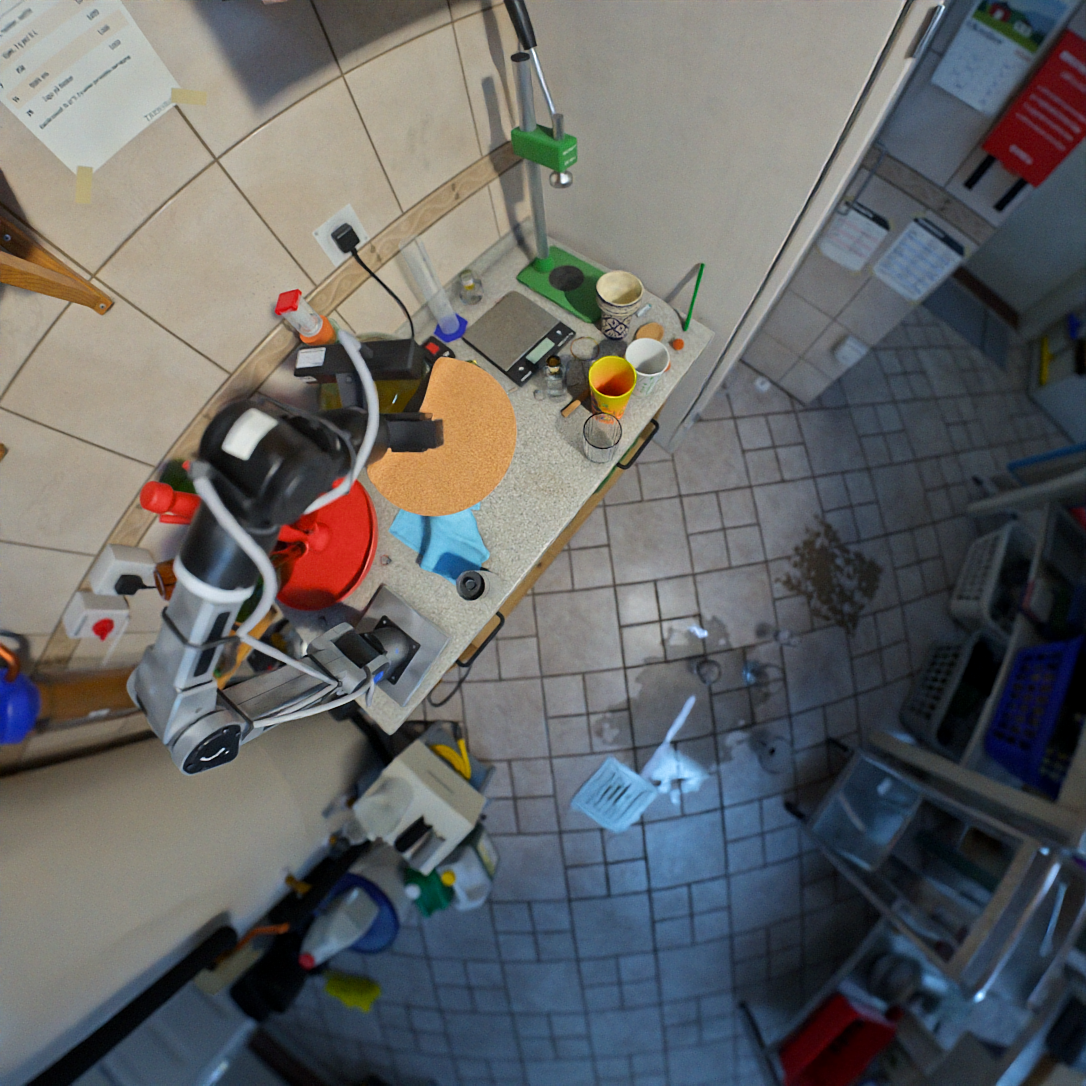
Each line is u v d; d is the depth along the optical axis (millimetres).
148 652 197
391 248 650
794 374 1549
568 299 837
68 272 245
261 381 584
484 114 596
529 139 544
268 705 316
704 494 1532
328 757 996
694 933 966
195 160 307
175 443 494
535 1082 694
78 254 253
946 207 684
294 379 645
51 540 350
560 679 1328
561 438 747
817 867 1023
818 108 363
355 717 1226
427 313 823
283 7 261
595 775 1202
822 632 1338
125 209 273
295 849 692
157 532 528
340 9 307
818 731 1214
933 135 586
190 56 229
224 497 197
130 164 251
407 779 902
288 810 736
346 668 444
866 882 973
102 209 252
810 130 392
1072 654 662
